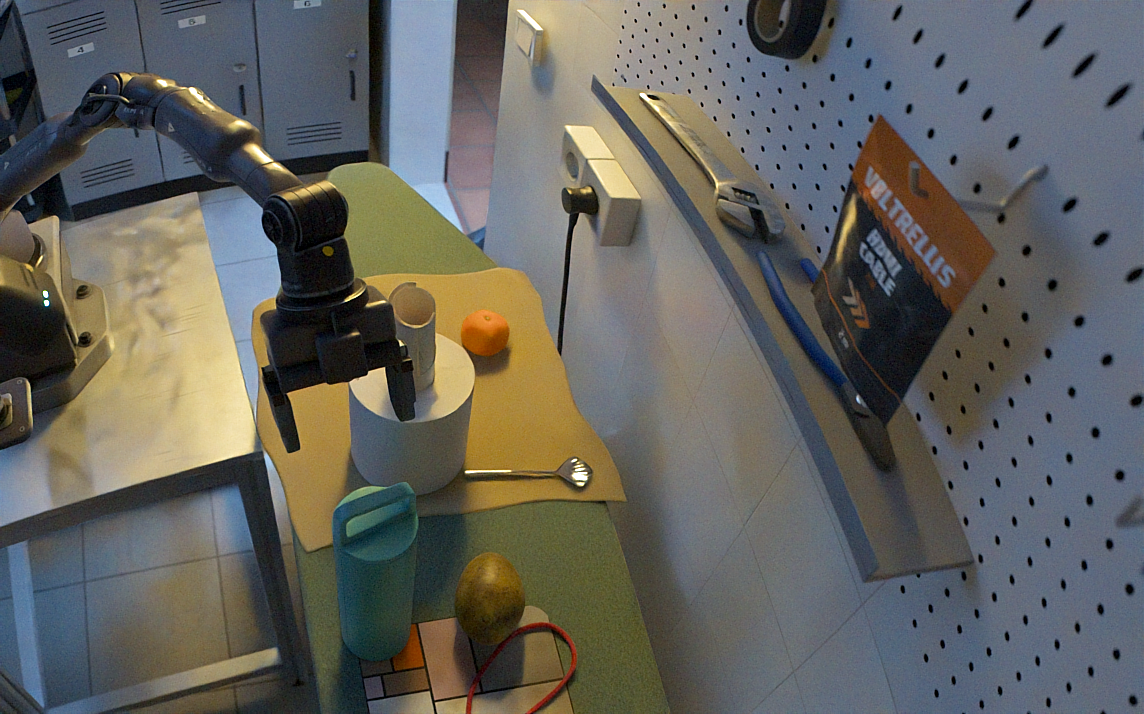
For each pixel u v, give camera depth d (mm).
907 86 355
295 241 603
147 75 676
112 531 2027
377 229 1200
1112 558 311
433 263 1174
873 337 409
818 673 742
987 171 323
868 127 397
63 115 730
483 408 1086
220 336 1181
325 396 1093
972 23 319
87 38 1656
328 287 632
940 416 455
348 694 964
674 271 846
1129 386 282
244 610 1958
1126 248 275
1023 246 316
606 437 1182
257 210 2394
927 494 469
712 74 555
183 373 1159
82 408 1143
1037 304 318
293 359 665
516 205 1313
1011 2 306
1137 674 304
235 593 1972
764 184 568
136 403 1144
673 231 816
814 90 432
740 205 535
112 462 1112
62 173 2165
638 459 1085
